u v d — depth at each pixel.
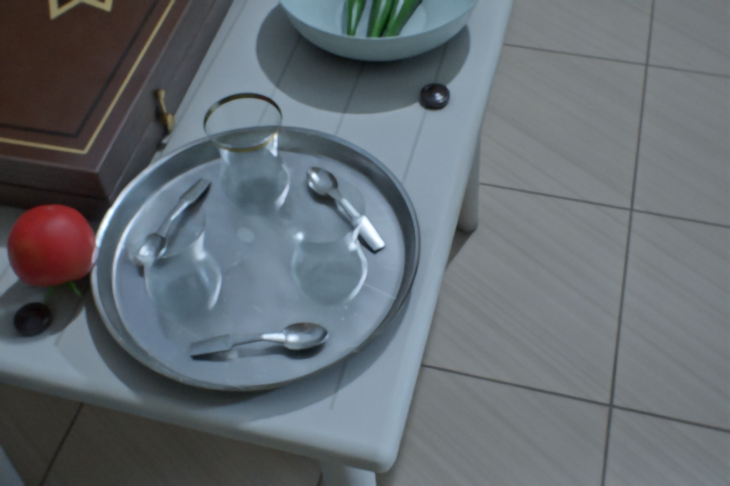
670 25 1.540
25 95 0.695
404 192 0.676
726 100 1.420
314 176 0.708
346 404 0.588
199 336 0.623
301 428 0.579
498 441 1.070
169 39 0.732
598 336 1.156
